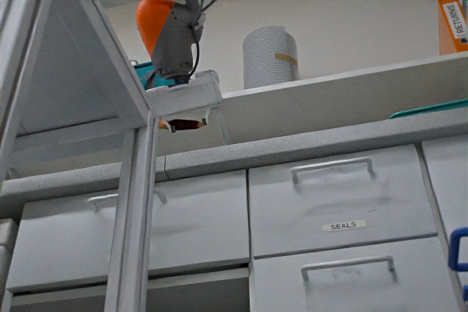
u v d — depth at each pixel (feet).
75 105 3.274
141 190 2.961
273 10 7.789
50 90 3.188
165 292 3.531
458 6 5.959
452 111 3.603
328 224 3.414
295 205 3.544
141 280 2.744
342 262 3.123
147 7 5.119
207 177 3.817
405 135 3.595
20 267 3.713
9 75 1.926
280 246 3.400
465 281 3.048
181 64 5.161
